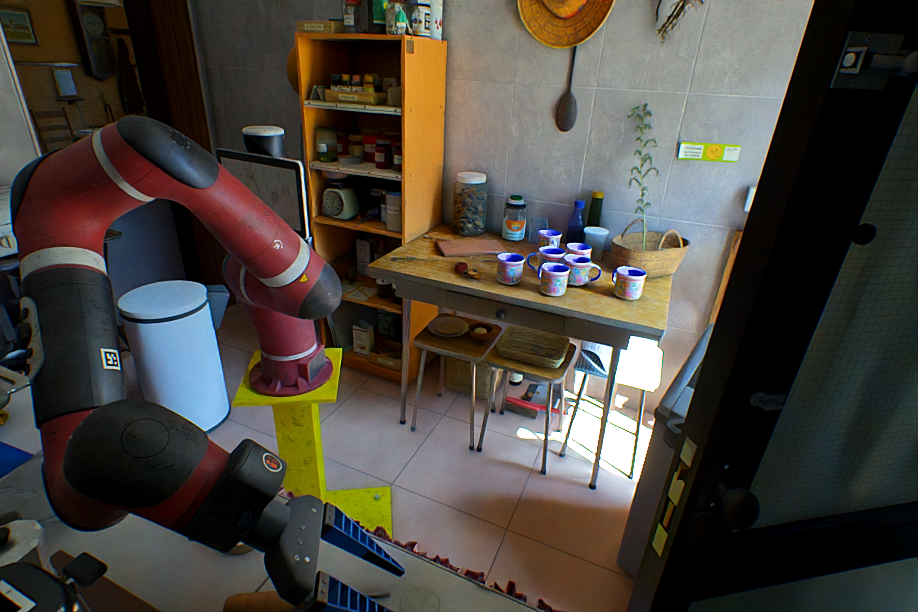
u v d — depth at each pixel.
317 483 1.390
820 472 0.715
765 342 0.555
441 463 1.972
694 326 2.084
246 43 2.464
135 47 2.686
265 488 0.475
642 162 1.864
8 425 0.846
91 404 0.554
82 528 0.508
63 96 5.240
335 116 2.238
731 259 1.886
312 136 2.127
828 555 0.792
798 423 0.655
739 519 0.585
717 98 1.746
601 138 1.953
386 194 2.073
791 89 0.469
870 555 0.821
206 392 2.012
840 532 0.769
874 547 0.812
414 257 1.898
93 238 0.647
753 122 1.730
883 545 0.815
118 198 0.642
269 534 0.498
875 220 0.531
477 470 1.946
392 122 2.291
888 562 0.854
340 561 0.641
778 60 1.637
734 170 1.808
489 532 1.687
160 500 0.440
